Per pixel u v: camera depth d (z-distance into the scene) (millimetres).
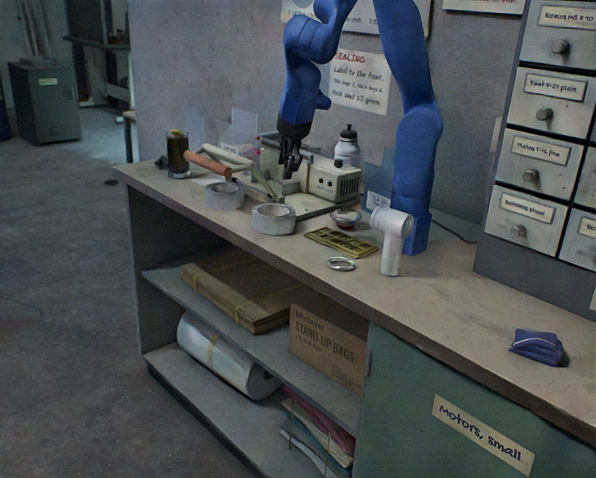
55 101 5103
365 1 1656
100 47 5808
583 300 1122
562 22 1010
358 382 1476
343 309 1552
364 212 1608
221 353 1978
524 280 1206
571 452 897
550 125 1074
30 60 5009
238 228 1462
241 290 1852
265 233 1432
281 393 2041
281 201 1574
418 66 1229
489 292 1211
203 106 2440
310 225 1503
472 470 1061
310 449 1732
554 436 912
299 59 1114
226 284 1884
